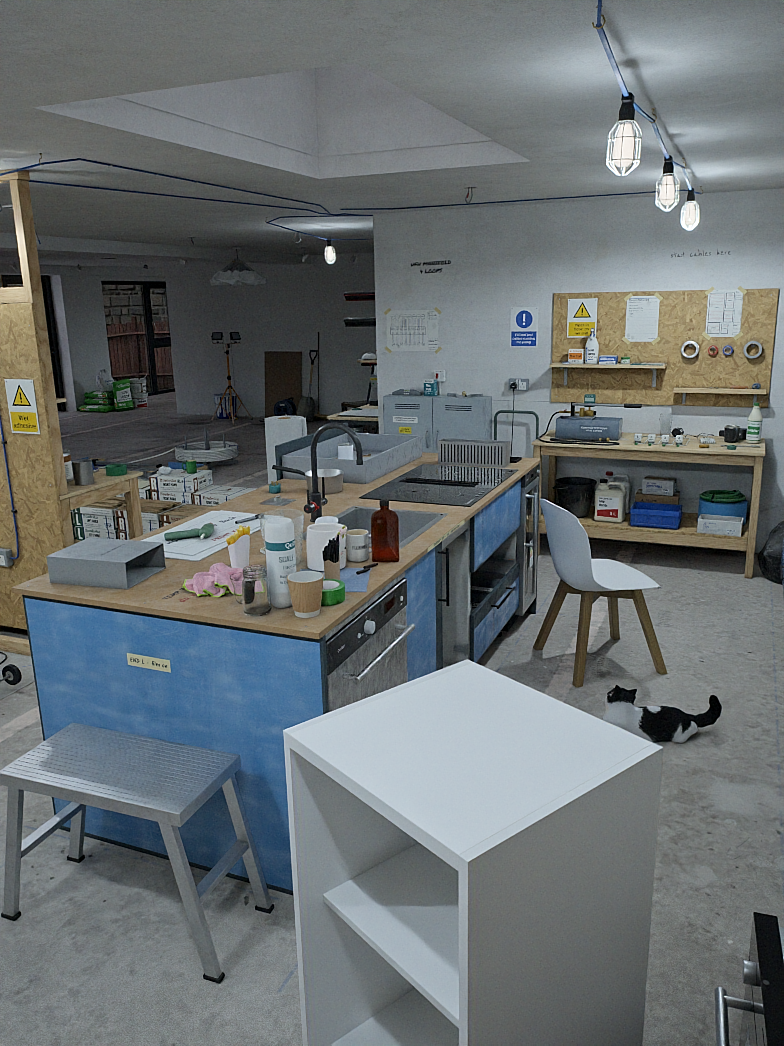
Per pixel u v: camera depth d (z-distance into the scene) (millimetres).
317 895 1516
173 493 6295
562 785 1240
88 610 2580
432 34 1946
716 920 2412
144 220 6263
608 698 3382
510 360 6042
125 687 2601
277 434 5385
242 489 6320
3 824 2932
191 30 1879
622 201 5494
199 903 2203
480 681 1579
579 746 1345
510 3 1750
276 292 12281
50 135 3017
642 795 1326
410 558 2864
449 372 6242
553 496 6094
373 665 2470
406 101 4003
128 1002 2175
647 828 1356
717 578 5258
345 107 4124
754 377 5434
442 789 1237
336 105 4139
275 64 2167
